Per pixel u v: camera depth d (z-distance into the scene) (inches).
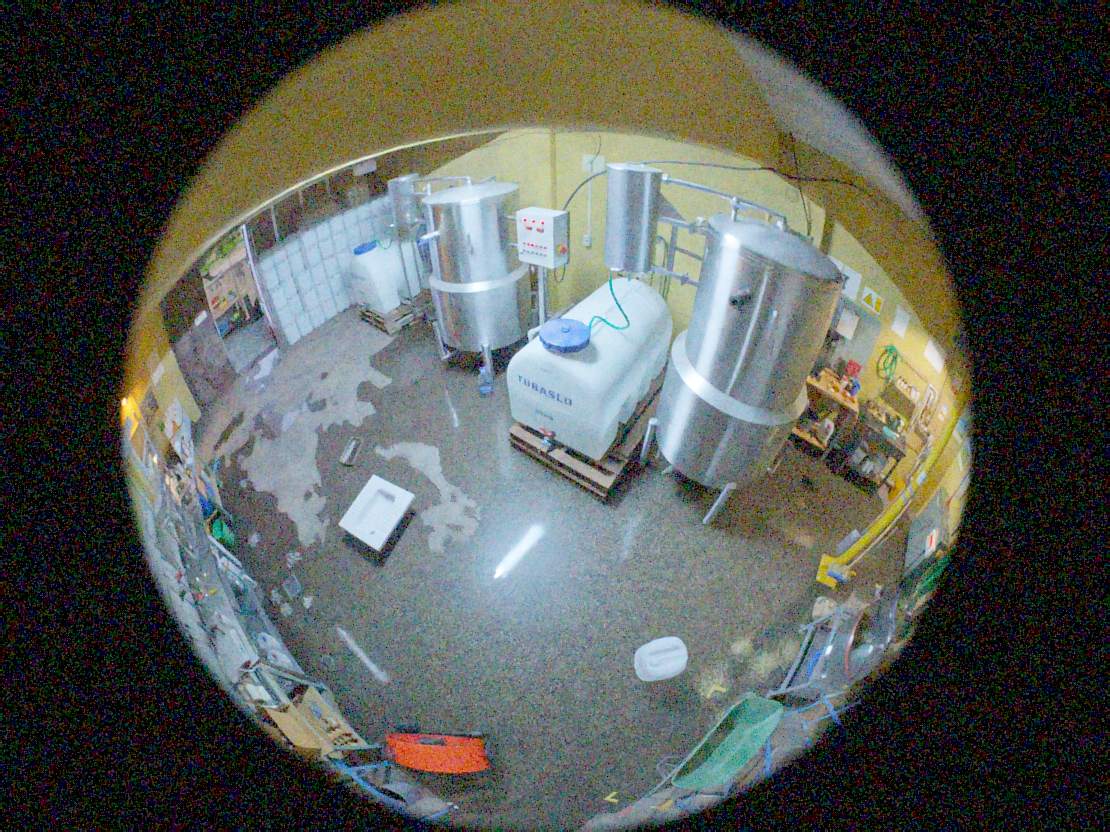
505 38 4.08
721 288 70.27
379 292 178.86
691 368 90.37
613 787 47.00
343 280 216.86
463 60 4.07
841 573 77.93
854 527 100.24
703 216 117.17
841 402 103.56
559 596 98.66
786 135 65.07
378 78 3.14
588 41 5.55
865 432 99.16
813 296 55.61
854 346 100.23
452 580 102.01
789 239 58.81
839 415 118.17
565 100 6.96
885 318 81.41
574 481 127.05
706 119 14.85
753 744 38.87
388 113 4.02
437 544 110.76
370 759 47.00
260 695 30.55
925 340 64.60
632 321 118.07
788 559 98.35
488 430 145.46
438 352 183.58
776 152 64.03
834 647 48.37
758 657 75.14
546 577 103.19
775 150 60.30
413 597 96.98
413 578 101.66
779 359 68.70
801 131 46.46
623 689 75.97
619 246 91.05
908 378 81.72
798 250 56.06
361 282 179.69
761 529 108.66
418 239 167.67
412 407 155.61
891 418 93.98
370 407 156.36
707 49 10.04
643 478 127.71
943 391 61.11
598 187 136.74
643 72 8.25
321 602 90.82
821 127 28.83
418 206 151.45
